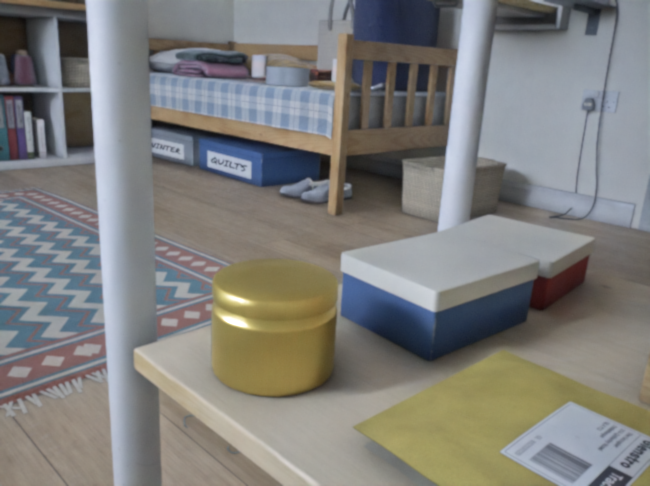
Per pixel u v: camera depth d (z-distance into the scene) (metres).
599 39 2.441
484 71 0.896
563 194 2.645
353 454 0.422
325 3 3.472
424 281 0.560
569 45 2.530
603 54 2.440
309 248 1.953
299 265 0.546
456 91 0.915
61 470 0.860
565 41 2.539
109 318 0.571
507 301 0.625
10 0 2.651
